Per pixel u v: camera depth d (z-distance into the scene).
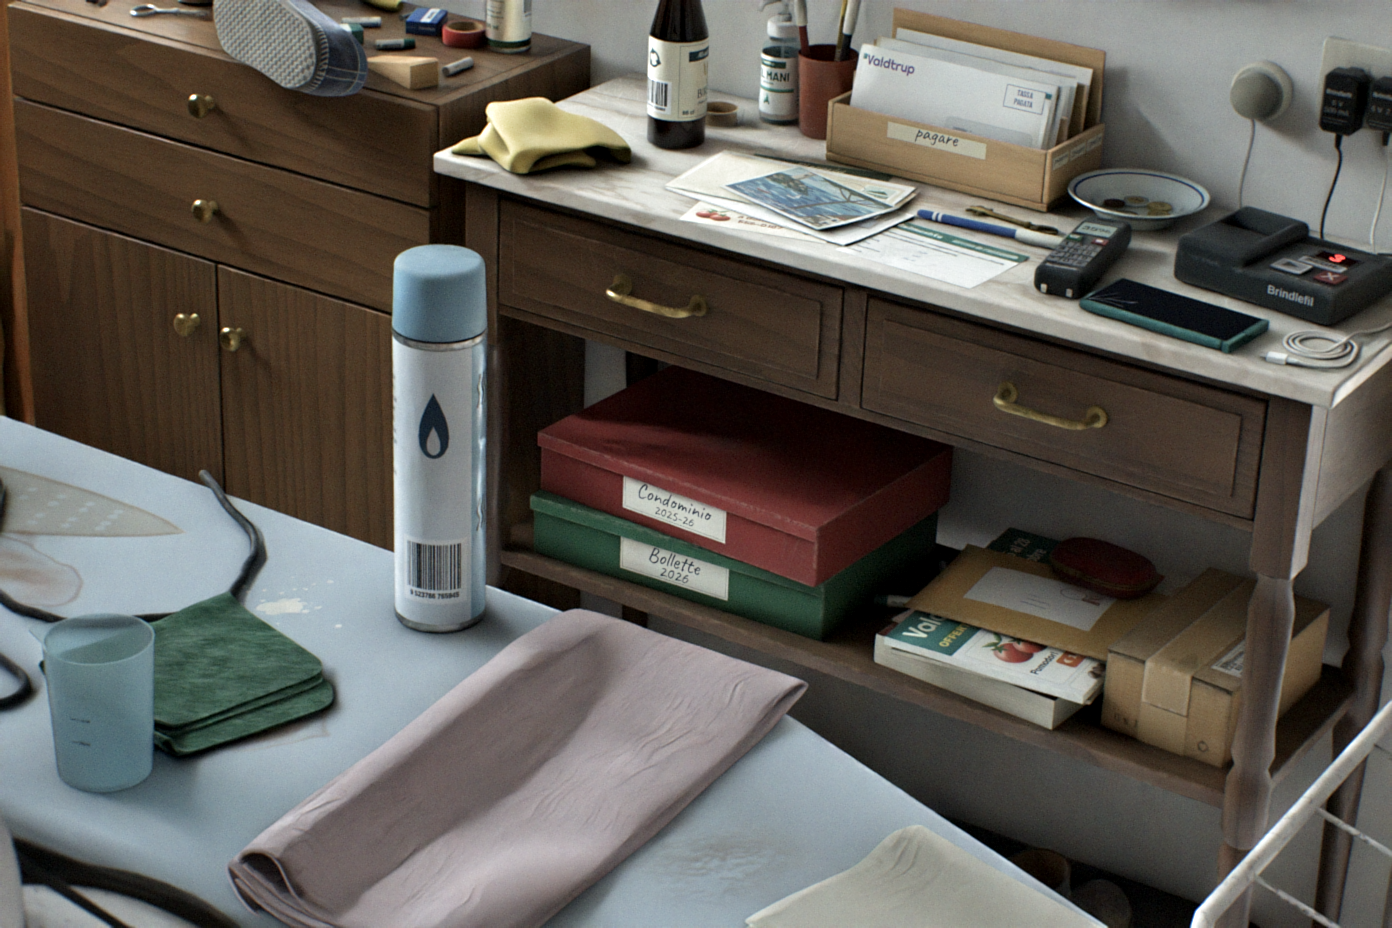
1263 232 2.728
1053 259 2.671
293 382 3.264
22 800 1.654
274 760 1.701
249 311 3.264
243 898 1.567
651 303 2.849
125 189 3.307
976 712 2.861
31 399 3.930
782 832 1.650
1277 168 2.849
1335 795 2.989
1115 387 2.632
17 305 3.881
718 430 3.102
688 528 3.007
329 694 1.763
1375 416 2.692
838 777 1.705
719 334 2.858
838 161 2.969
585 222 2.907
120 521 1.971
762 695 1.761
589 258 2.916
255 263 3.234
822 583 2.942
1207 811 3.148
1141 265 2.741
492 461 3.094
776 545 2.943
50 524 1.963
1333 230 2.838
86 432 3.483
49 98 3.325
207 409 3.355
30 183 3.390
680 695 1.768
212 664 1.784
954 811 3.339
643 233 2.880
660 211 2.828
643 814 1.645
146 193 3.291
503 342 3.038
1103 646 2.870
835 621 2.991
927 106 2.919
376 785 1.620
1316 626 2.884
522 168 2.892
